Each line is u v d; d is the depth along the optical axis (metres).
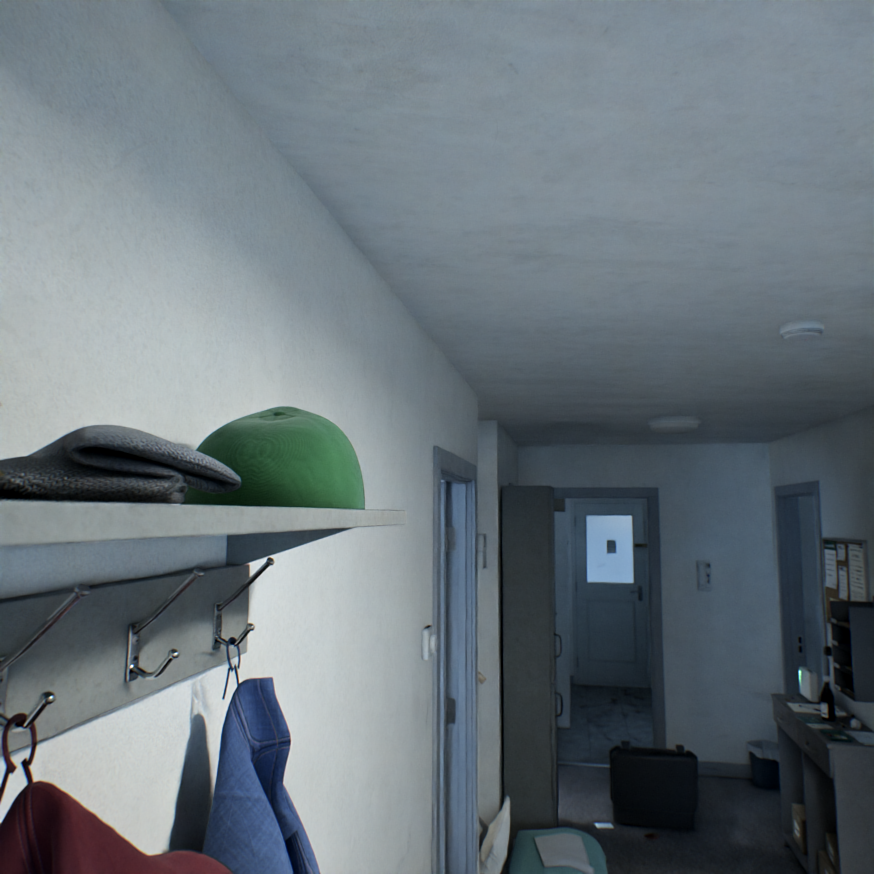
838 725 3.783
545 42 0.881
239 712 0.848
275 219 1.121
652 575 5.741
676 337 2.329
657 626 5.699
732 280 1.765
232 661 0.960
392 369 1.837
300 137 1.102
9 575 0.586
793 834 4.316
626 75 0.946
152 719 0.779
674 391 3.342
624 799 4.554
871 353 2.556
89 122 0.693
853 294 1.877
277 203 1.130
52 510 0.312
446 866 3.096
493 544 4.299
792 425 4.586
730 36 0.871
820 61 0.920
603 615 8.490
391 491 1.809
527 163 1.180
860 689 3.506
